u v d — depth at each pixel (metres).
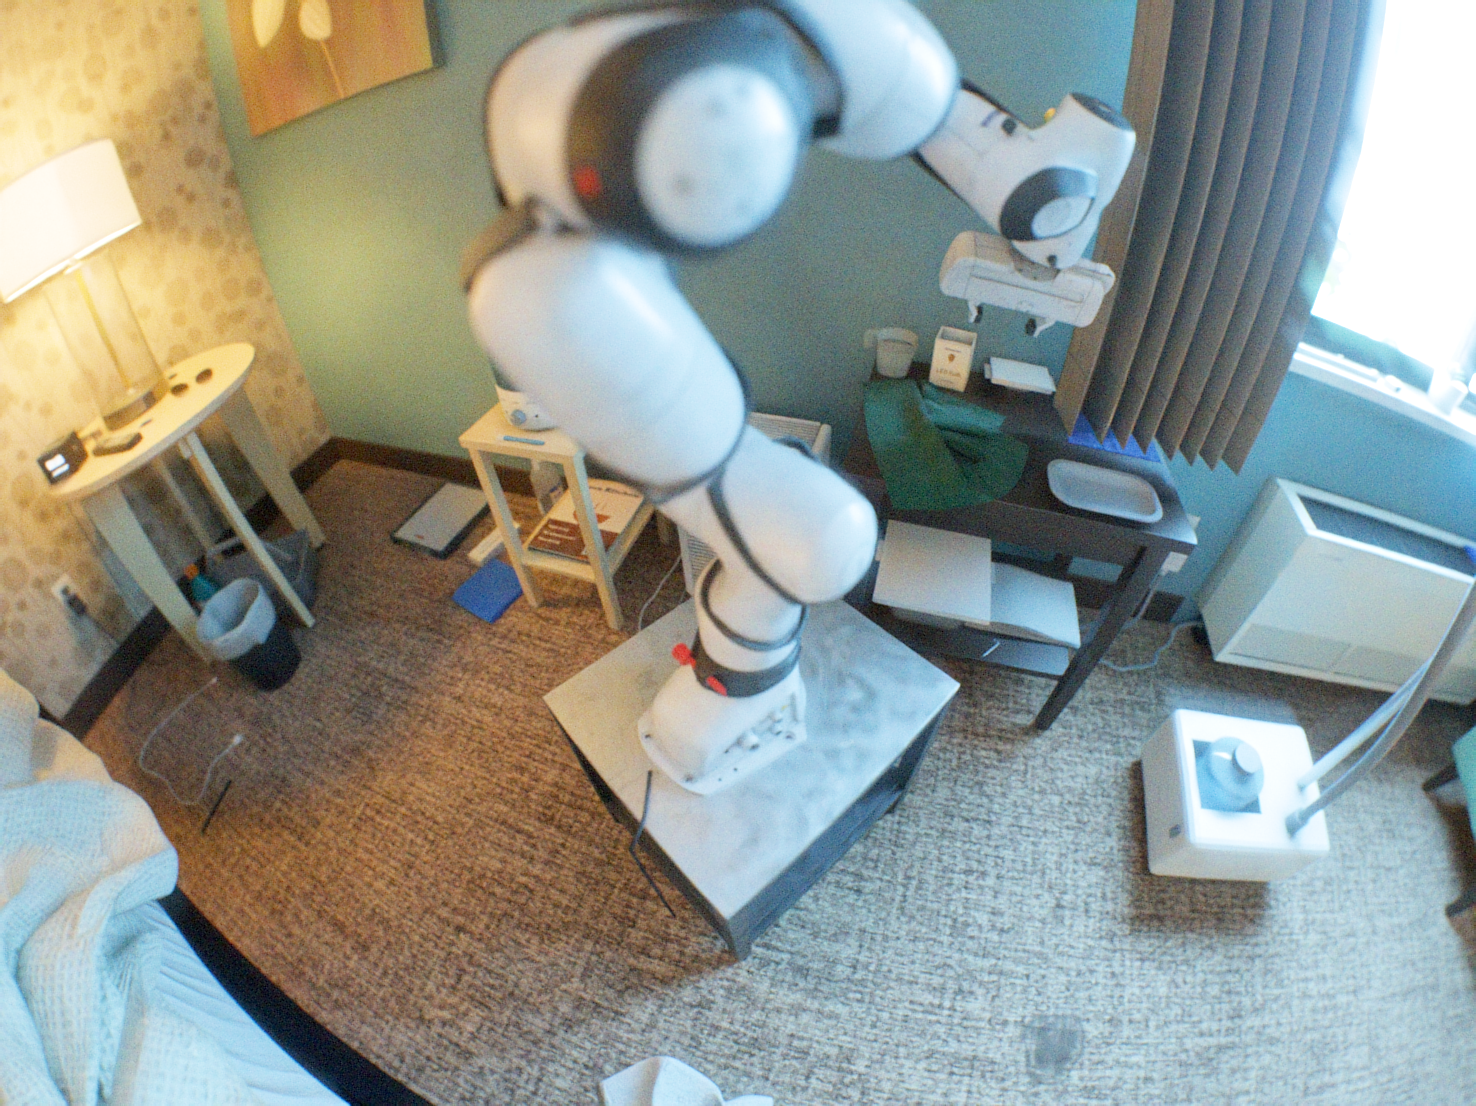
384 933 0.834
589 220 0.211
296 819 0.977
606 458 0.360
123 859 0.388
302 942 0.787
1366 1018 0.534
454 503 1.726
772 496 0.444
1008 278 0.603
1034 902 0.892
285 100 0.991
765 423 1.211
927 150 0.472
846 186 0.948
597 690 0.754
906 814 1.045
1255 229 0.532
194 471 1.381
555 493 1.581
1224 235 0.603
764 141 0.193
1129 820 0.985
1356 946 0.656
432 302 1.384
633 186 0.186
